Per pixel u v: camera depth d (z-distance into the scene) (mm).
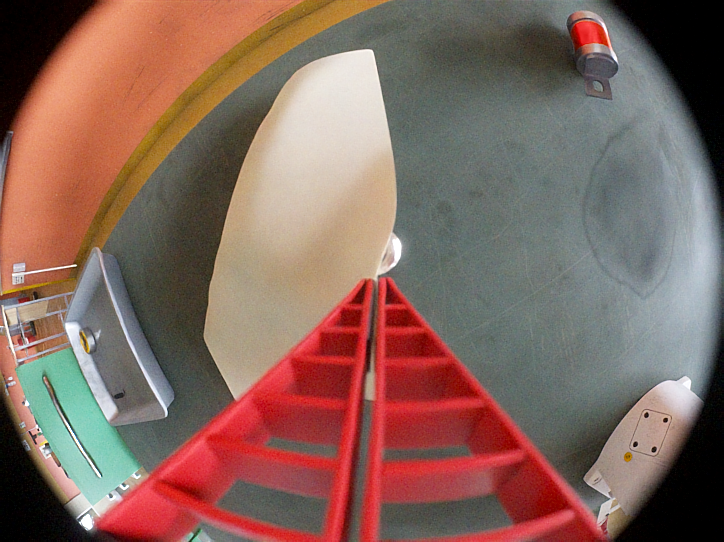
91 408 439
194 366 232
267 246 142
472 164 155
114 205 1322
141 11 404
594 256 141
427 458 190
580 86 121
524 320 160
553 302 153
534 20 117
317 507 231
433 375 54
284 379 56
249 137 186
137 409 280
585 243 142
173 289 224
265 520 265
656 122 100
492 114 146
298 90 145
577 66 111
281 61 171
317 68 144
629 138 116
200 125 195
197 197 204
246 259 152
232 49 895
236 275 164
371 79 136
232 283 171
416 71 152
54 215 915
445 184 161
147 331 246
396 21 146
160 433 284
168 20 530
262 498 251
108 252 252
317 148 138
